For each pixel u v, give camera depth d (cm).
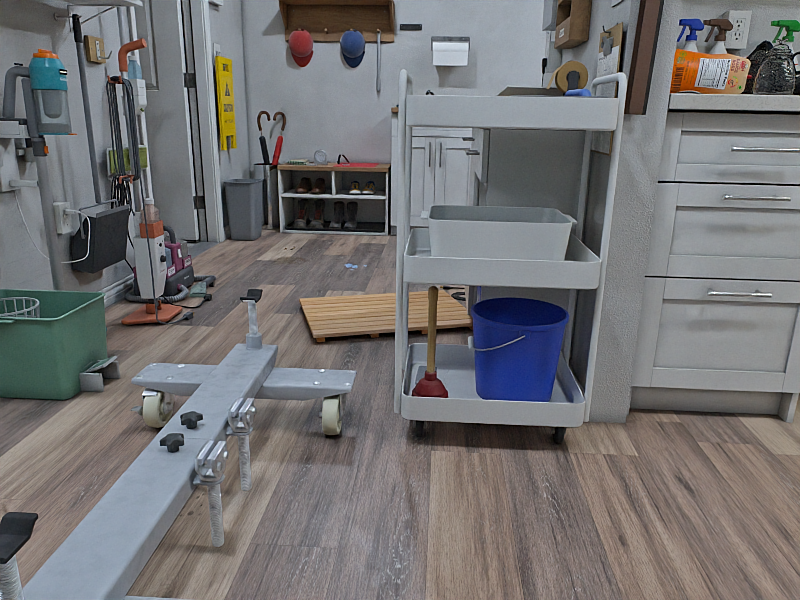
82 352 196.4
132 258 306.1
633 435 176.0
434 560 125.3
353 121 471.5
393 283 329.3
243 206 424.0
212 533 124.3
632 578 121.3
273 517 137.7
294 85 466.7
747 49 208.0
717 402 189.9
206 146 404.5
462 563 124.6
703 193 165.6
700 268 171.4
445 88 460.3
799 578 121.9
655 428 180.2
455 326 255.3
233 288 314.9
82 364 197.0
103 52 270.1
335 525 135.4
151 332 250.7
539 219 183.6
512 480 153.3
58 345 184.7
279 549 127.6
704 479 155.1
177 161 405.5
